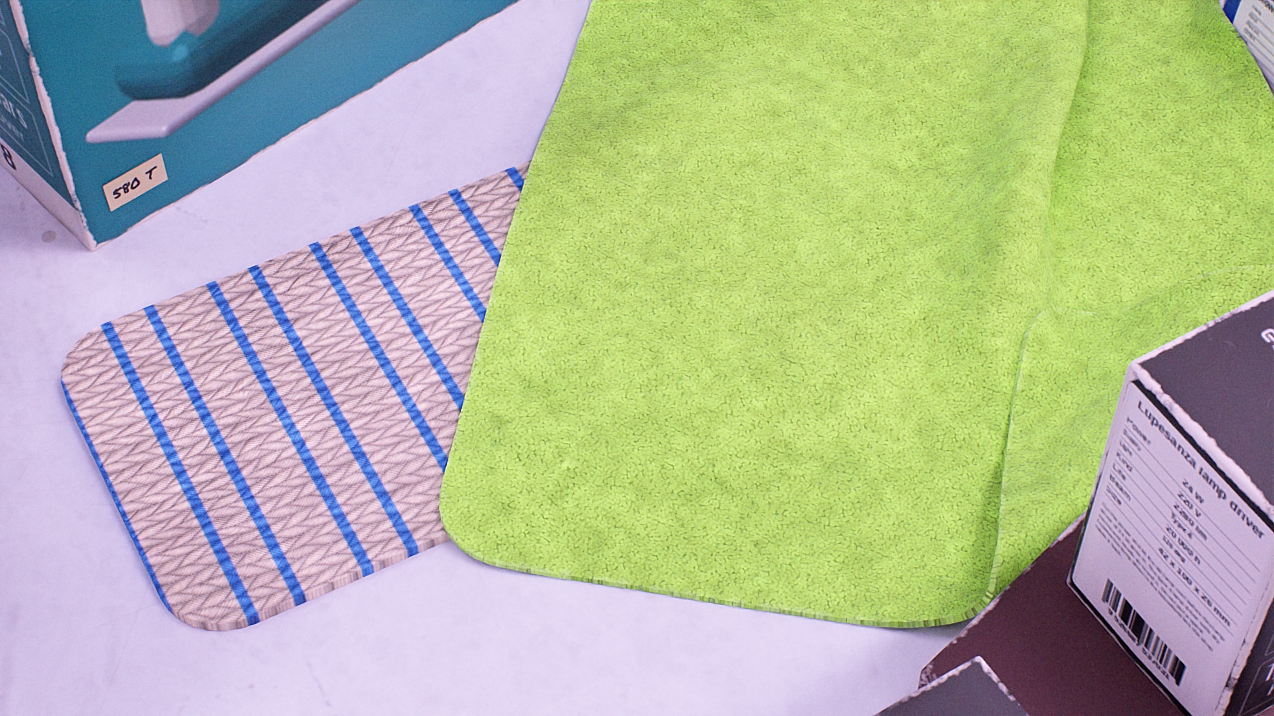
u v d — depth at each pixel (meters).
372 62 0.759
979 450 0.665
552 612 0.634
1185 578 0.531
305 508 0.652
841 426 0.671
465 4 0.775
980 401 0.674
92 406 0.676
